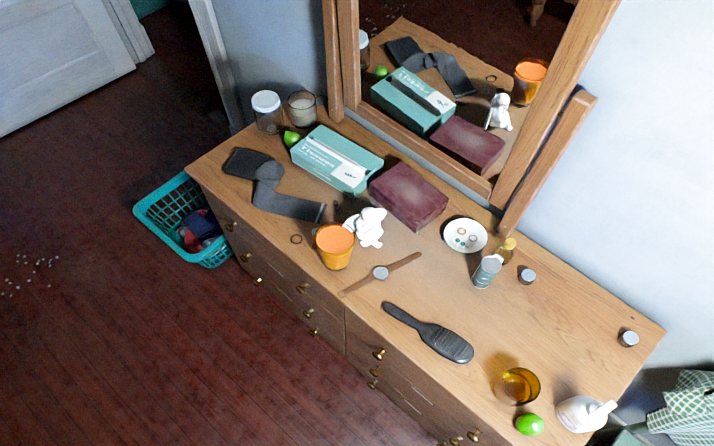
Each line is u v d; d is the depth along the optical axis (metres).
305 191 1.341
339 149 1.341
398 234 1.274
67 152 2.450
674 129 0.811
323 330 1.714
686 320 1.106
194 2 1.667
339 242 1.114
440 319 1.156
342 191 1.333
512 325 1.150
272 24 1.452
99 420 1.806
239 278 2.105
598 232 1.106
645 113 0.827
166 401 1.842
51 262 2.136
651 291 1.120
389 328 1.144
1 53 2.224
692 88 0.745
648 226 0.993
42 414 1.815
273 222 1.290
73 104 2.618
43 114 2.552
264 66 1.676
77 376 1.887
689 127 0.791
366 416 1.821
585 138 0.950
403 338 1.132
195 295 2.063
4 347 1.943
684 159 0.835
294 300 1.695
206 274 2.114
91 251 2.166
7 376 1.885
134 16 2.593
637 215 0.993
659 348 1.246
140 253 2.163
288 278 1.498
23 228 2.223
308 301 1.533
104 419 1.807
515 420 1.041
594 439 1.596
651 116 0.823
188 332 1.981
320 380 1.888
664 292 1.093
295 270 1.351
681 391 1.108
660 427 1.209
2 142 2.480
